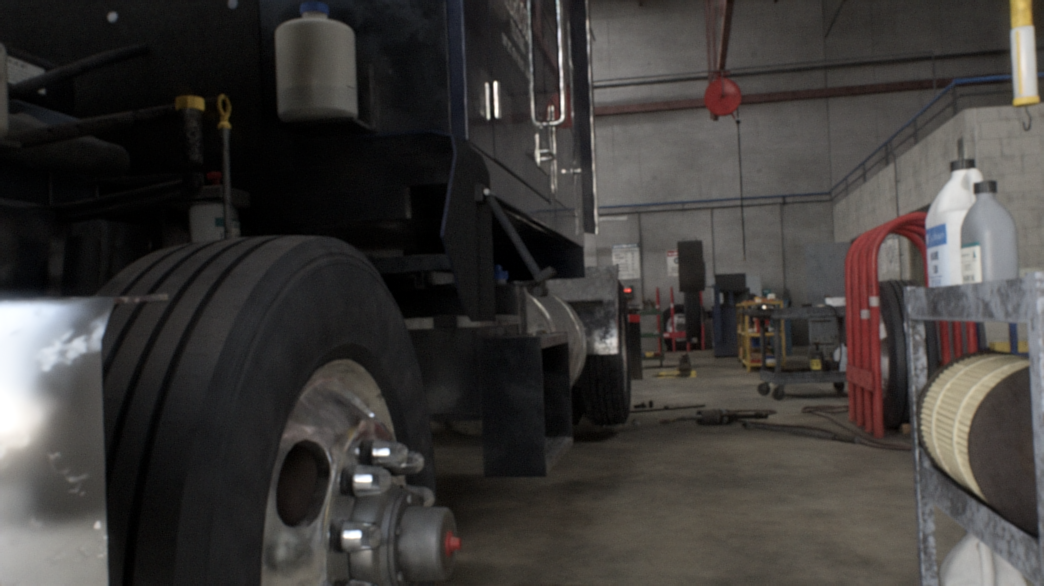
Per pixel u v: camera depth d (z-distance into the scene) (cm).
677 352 1917.7
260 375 116.1
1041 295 113.3
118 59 232.1
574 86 454.1
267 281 123.8
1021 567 124.4
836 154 1988.4
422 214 292.2
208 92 239.8
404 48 230.7
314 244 140.0
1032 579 120.4
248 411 112.6
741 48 2029.5
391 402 170.8
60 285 186.1
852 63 1953.0
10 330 73.1
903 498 397.2
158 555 100.3
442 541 143.0
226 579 105.3
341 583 132.2
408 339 177.1
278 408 120.4
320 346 136.0
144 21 243.6
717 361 1518.8
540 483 469.1
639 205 2054.4
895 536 333.1
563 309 444.3
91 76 246.3
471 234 203.0
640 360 835.1
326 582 128.3
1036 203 1009.4
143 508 101.9
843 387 888.2
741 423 681.3
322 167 234.4
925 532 182.4
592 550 331.1
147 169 243.4
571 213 420.3
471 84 232.5
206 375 109.3
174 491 102.2
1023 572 123.7
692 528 358.3
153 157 242.4
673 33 2057.7
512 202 279.7
